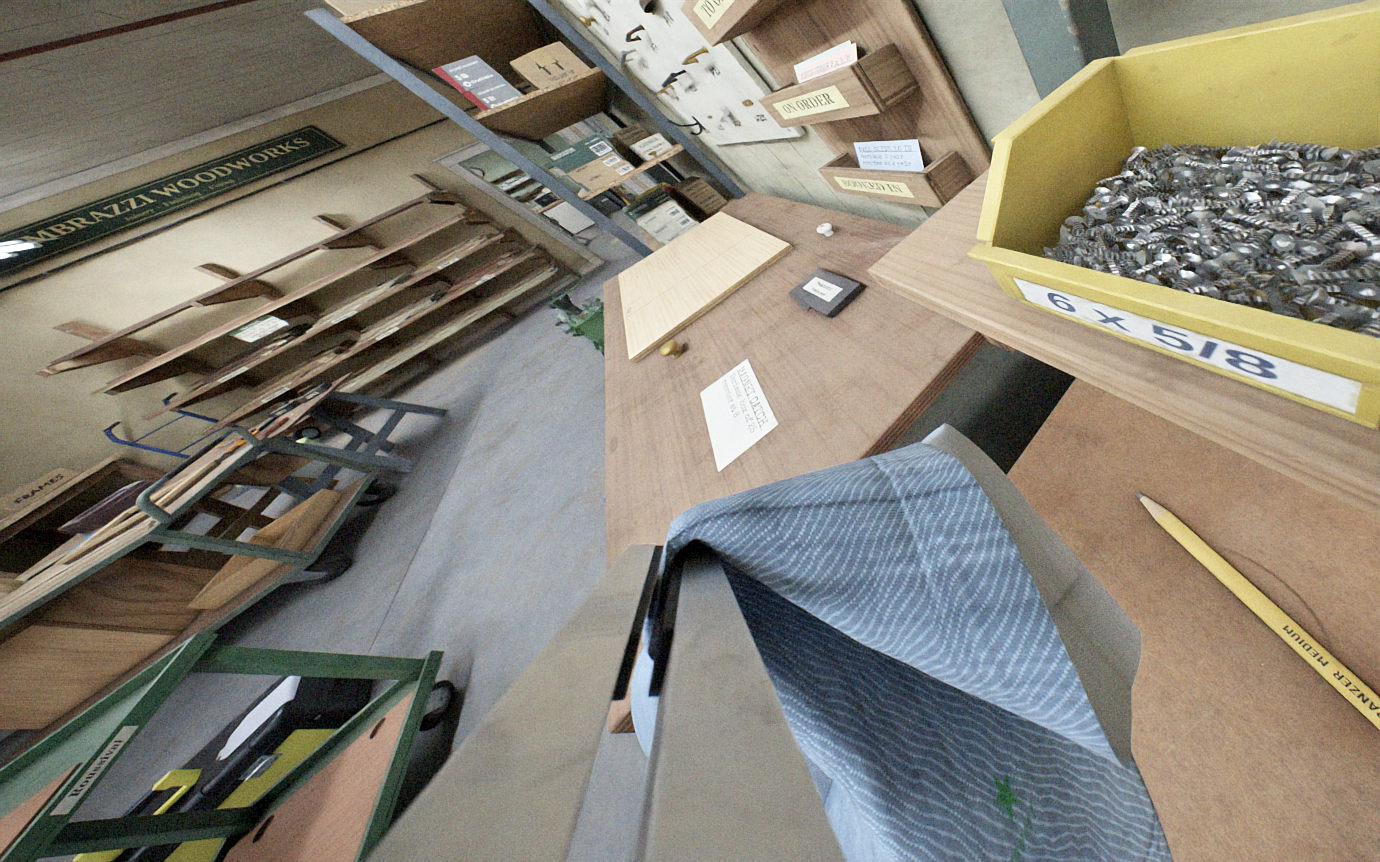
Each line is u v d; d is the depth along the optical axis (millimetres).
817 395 392
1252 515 252
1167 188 148
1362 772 173
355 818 800
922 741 88
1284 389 86
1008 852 83
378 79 3402
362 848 747
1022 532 140
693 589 71
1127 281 100
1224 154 161
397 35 976
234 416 2907
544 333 3311
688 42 633
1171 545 256
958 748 91
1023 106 317
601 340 2417
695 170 2031
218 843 932
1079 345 121
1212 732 195
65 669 1388
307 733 1037
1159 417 320
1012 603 76
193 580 1650
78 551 1446
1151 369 106
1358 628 203
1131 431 320
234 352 3218
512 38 1334
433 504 1855
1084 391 363
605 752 824
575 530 1364
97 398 2904
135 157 2815
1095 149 164
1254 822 173
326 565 1660
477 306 3737
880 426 333
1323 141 135
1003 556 82
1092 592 133
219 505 2242
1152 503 274
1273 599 221
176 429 3118
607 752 822
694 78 761
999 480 159
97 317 2854
